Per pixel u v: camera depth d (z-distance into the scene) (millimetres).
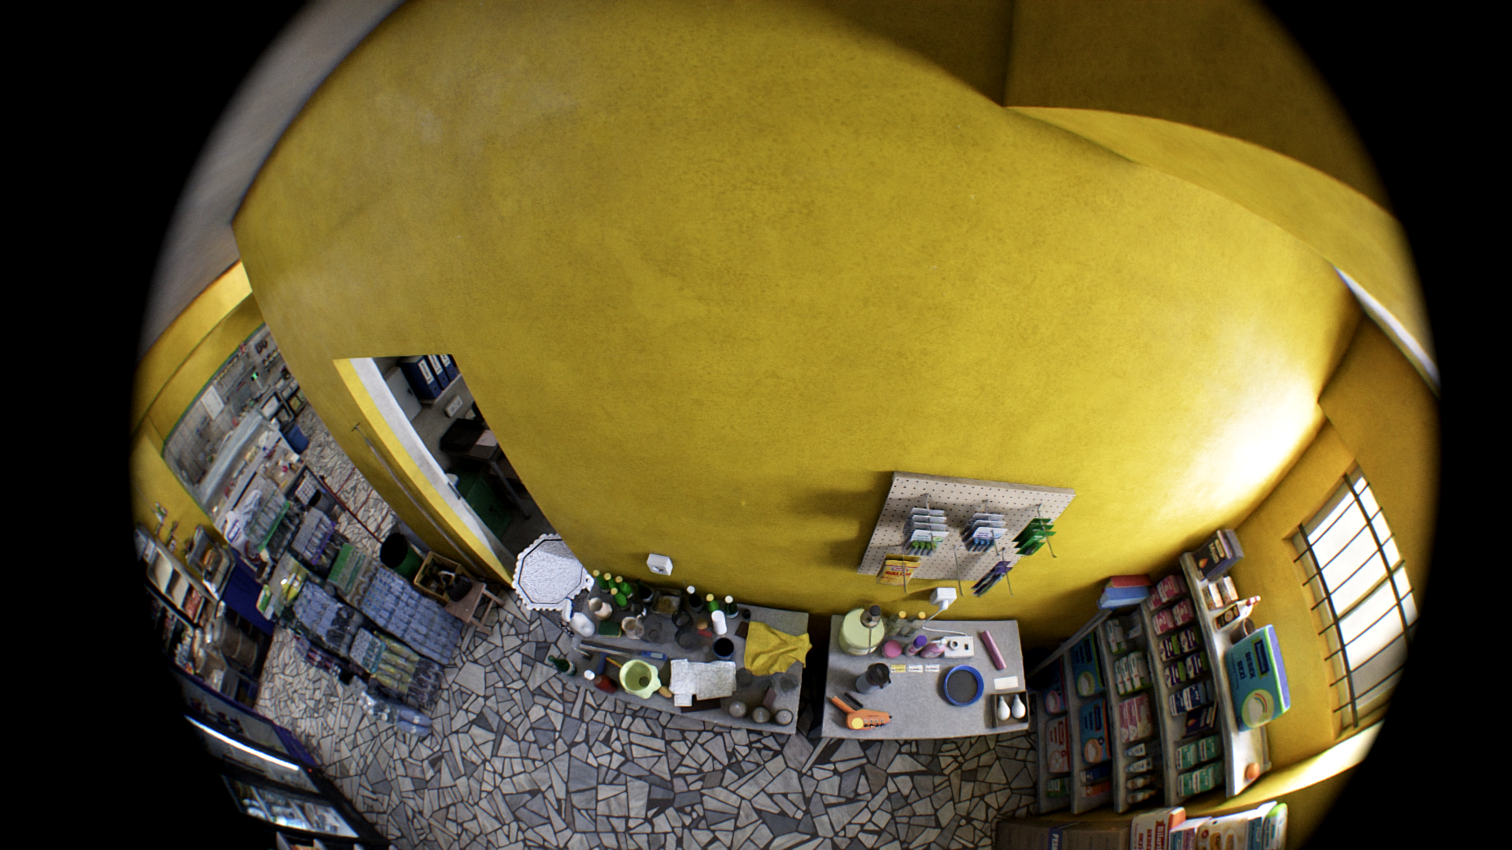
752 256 613
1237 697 559
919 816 1493
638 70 386
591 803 1456
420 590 2190
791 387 803
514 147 462
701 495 1114
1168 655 1006
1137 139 210
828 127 446
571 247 615
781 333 716
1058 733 1551
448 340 794
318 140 290
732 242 598
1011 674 1371
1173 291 482
